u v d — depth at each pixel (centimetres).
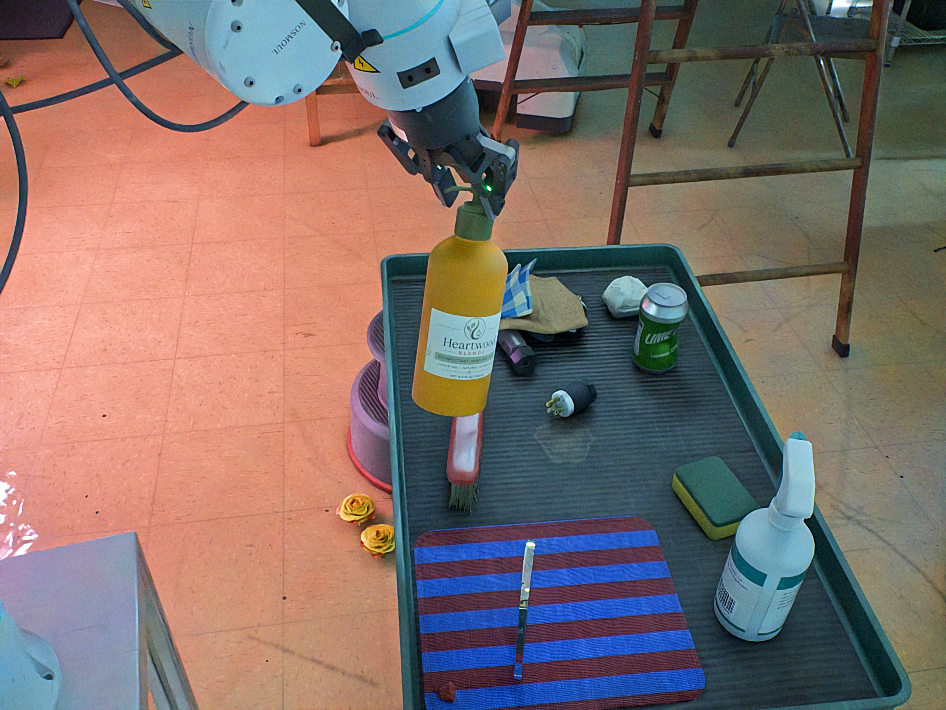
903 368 252.9
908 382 248.2
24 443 221.1
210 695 170.6
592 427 115.6
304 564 194.9
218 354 249.8
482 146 73.6
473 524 102.6
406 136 71.5
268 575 192.4
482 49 63.5
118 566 94.9
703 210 319.6
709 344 129.6
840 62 435.2
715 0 504.4
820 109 391.0
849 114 387.7
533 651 89.7
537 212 315.4
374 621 184.2
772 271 239.0
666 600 94.9
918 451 227.1
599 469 109.9
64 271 279.5
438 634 91.0
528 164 343.6
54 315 261.8
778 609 87.6
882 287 284.4
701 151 356.1
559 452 112.0
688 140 363.6
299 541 199.7
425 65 63.2
